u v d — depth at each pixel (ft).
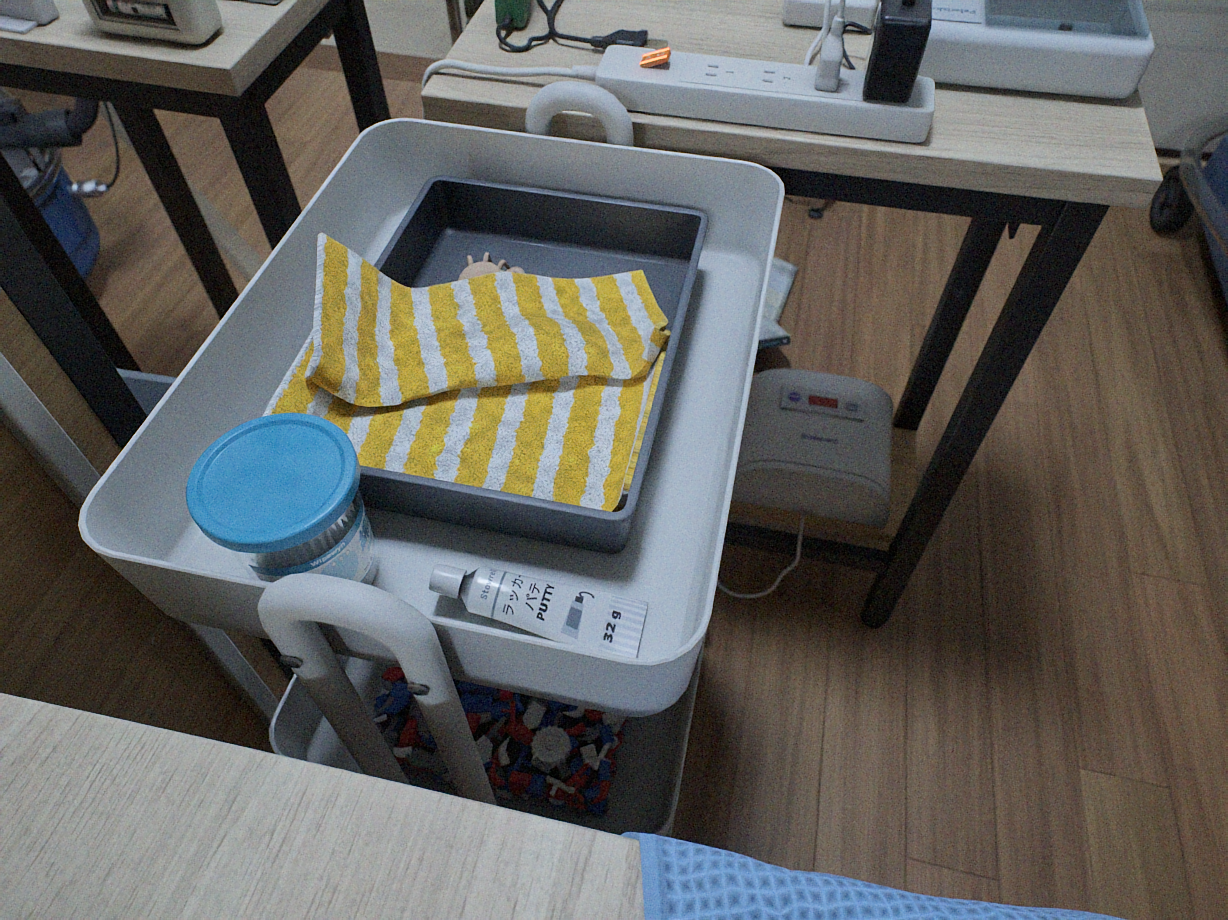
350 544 1.378
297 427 1.371
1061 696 3.649
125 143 6.258
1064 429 4.565
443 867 1.058
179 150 6.208
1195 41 5.516
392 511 1.593
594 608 1.454
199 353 1.547
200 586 1.304
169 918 1.027
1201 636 3.824
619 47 2.171
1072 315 5.114
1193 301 5.183
